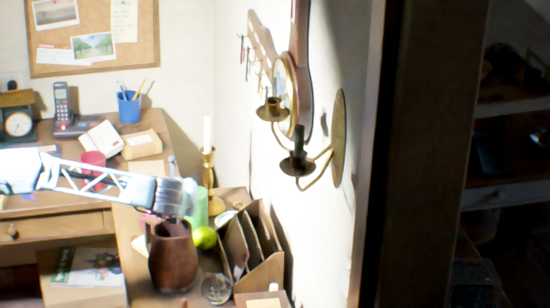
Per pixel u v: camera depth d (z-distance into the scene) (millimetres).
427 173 1751
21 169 2101
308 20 2176
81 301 3392
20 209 2985
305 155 1892
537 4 1080
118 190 3091
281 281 2566
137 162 3229
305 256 2422
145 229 2580
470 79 1669
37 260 3561
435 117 1693
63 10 3266
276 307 2413
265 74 2670
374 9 1636
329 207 2158
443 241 1844
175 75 3515
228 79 3240
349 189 1993
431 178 1759
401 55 1621
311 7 2140
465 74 1661
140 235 2782
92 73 3432
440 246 1849
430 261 1862
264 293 2458
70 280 3454
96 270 3509
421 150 1722
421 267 1865
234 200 2944
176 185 2283
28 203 3013
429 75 1645
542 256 4109
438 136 1715
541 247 3883
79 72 3396
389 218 1785
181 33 3436
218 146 3577
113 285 3445
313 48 2158
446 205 1800
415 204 1781
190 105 3593
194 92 3569
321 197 2216
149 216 2571
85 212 3079
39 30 3282
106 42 3363
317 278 2325
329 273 2212
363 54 1817
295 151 1883
